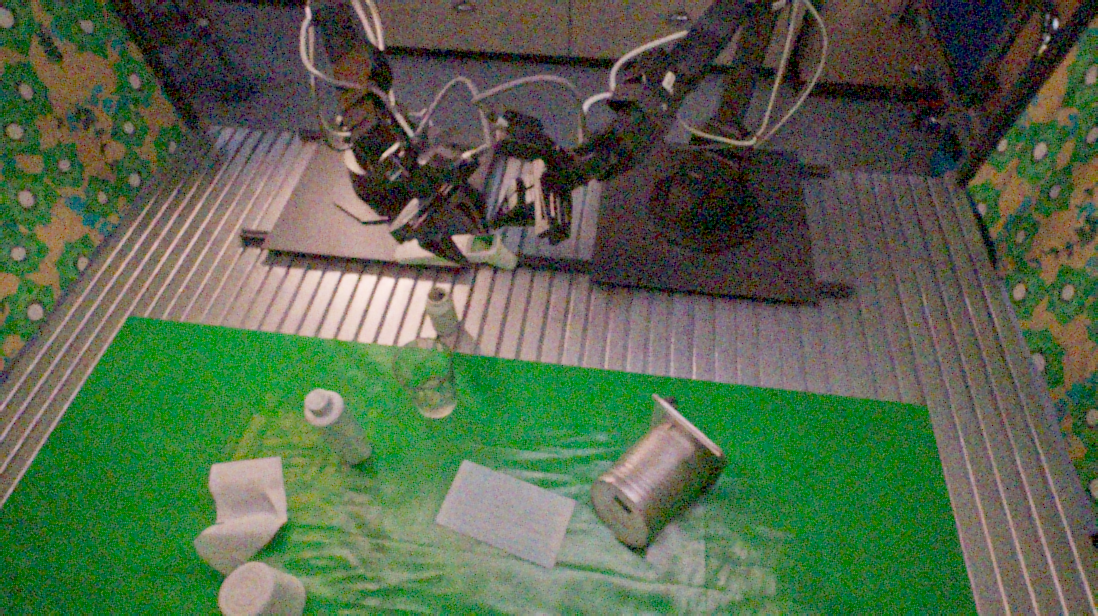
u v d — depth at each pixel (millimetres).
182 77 2957
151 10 2981
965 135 1805
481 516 808
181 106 1268
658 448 752
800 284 986
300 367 958
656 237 1056
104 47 1089
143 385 949
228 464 859
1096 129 848
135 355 982
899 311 980
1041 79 949
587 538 790
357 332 1003
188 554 797
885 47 2466
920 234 1073
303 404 920
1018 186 1005
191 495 843
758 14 706
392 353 967
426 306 933
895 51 2473
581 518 806
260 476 841
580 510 812
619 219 1084
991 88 1729
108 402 934
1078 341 841
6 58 926
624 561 772
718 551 775
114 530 819
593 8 2592
